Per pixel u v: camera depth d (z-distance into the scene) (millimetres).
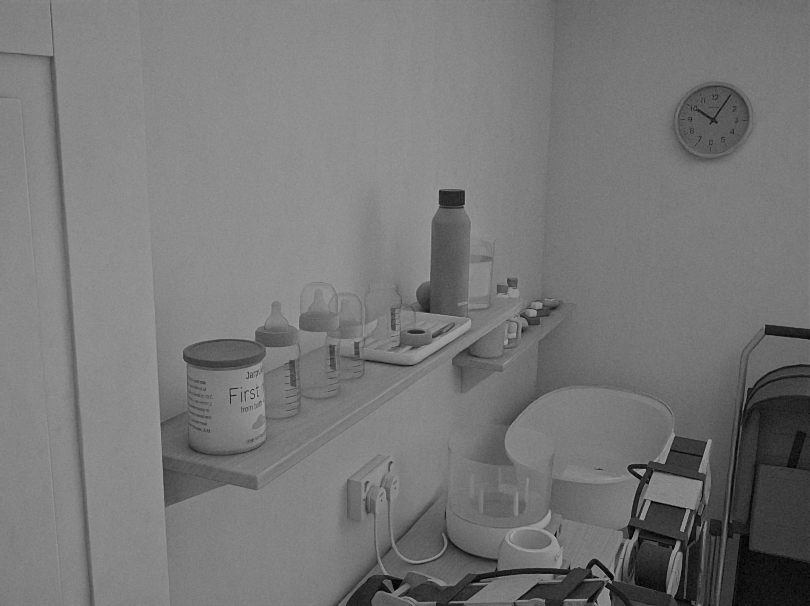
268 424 1158
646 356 2827
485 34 2162
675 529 1129
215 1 1171
